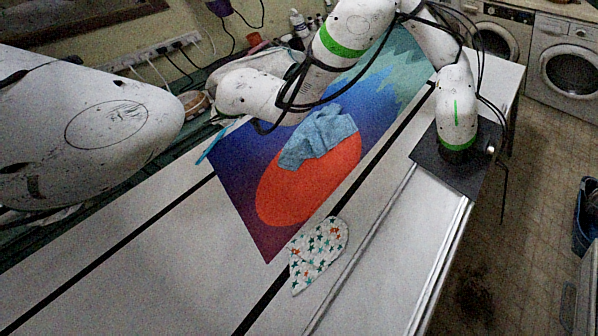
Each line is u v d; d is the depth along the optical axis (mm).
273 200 656
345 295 495
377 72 1109
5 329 473
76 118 197
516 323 889
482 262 1038
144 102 232
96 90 214
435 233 579
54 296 511
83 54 861
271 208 639
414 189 667
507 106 907
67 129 193
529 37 1578
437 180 685
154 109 234
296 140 804
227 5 1071
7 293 518
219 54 1197
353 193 664
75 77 211
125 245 583
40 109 187
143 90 240
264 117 588
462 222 596
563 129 1588
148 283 523
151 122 227
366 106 934
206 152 781
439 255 530
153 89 249
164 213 639
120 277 533
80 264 555
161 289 514
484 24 1701
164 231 604
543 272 1003
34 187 183
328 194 664
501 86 1000
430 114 889
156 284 521
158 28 1003
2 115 175
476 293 958
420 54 1219
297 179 702
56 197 196
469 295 954
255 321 469
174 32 1046
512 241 1095
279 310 481
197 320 474
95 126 203
